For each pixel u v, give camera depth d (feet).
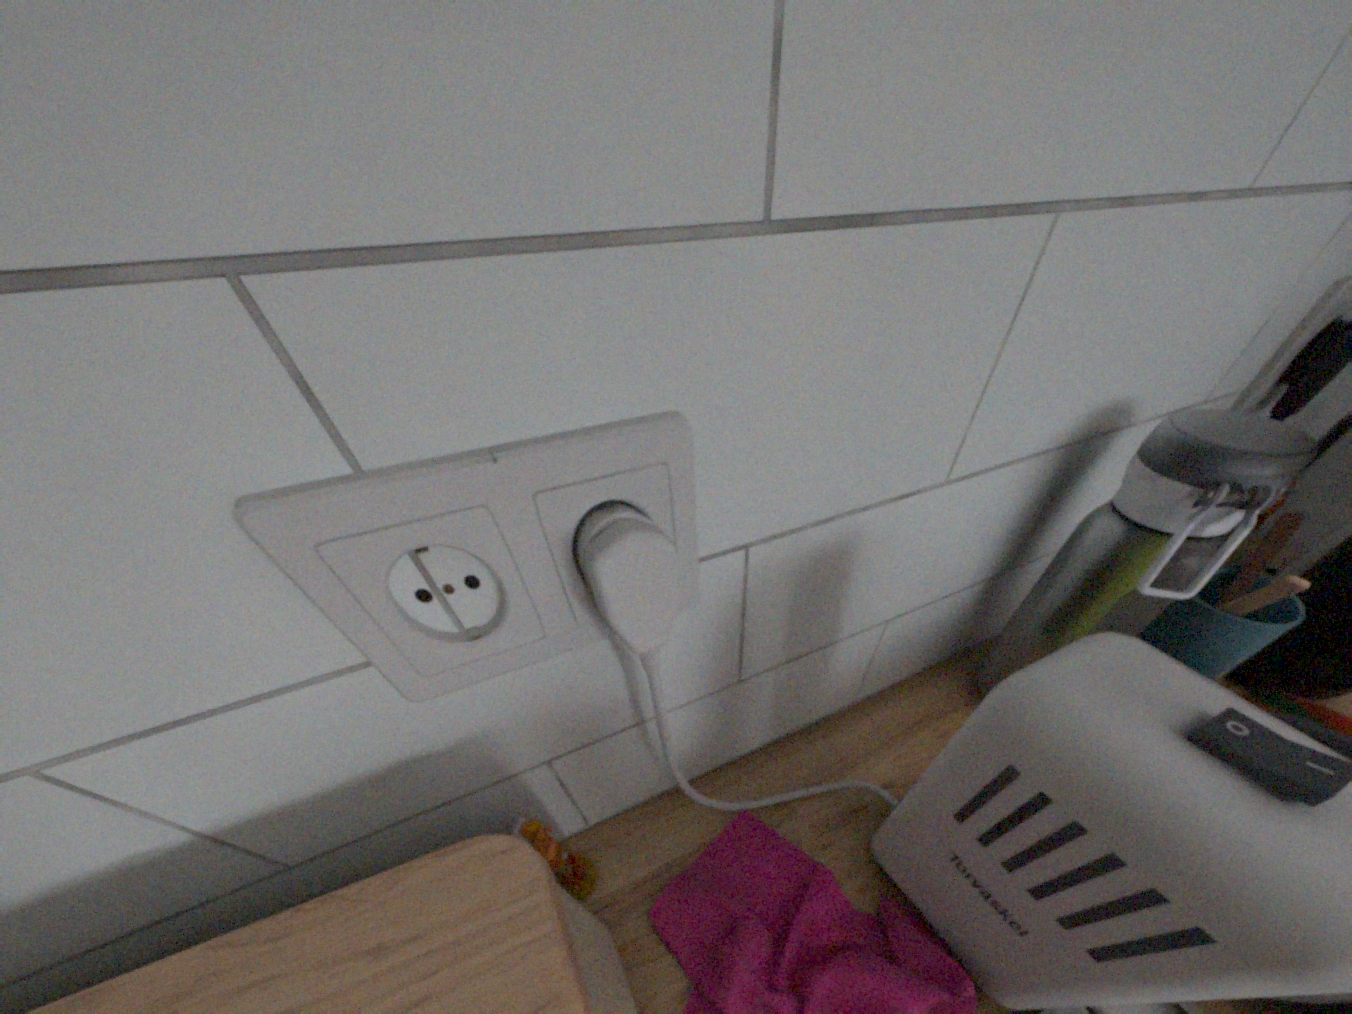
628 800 1.137
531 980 0.480
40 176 0.249
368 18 0.261
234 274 0.302
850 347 0.548
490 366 0.400
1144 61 0.475
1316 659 1.243
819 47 0.355
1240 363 1.025
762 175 0.394
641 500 0.535
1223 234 0.710
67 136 0.245
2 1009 0.660
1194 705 0.499
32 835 0.502
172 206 0.274
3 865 0.511
